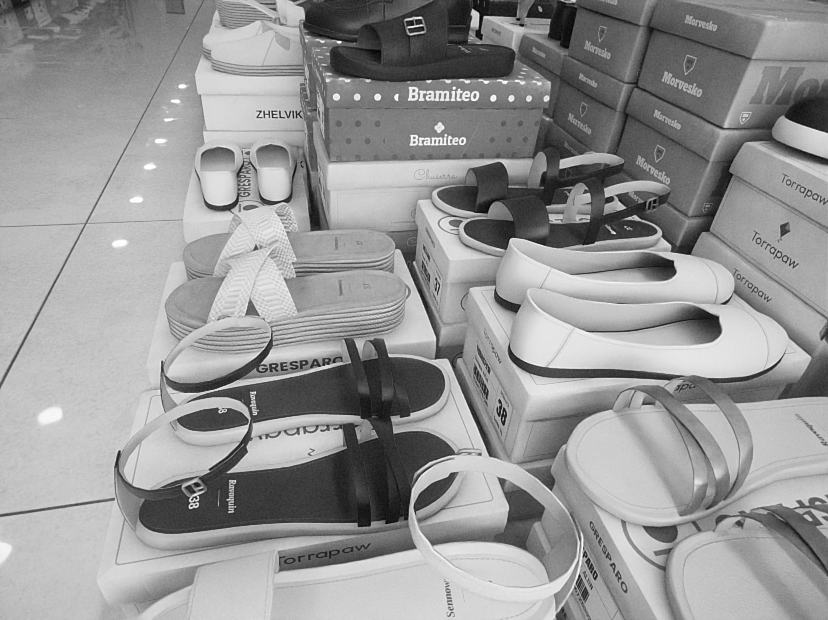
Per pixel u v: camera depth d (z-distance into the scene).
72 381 0.651
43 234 0.920
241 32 1.095
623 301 0.522
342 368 0.536
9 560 0.474
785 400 0.418
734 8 0.603
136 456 0.444
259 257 0.539
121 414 0.615
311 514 0.403
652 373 0.442
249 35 1.096
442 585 0.308
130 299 0.790
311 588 0.334
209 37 1.095
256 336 0.540
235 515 0.394
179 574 0.378
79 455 0.567
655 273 0.577
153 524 0.383
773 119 0.598
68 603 0.449
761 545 0.322
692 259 0.546
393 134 0.710
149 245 0.916
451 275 0.593
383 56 0.631
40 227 0.938
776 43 0.539
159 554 0.380
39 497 0.525
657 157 0.697
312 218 1.039
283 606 0.330
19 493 0.527
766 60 0.553
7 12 2.445
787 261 0.527
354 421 0.485
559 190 0.724
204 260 0.618
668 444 0.380
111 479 0.547
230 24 1.374
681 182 0.658
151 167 1.177
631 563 0.314
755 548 0.320
